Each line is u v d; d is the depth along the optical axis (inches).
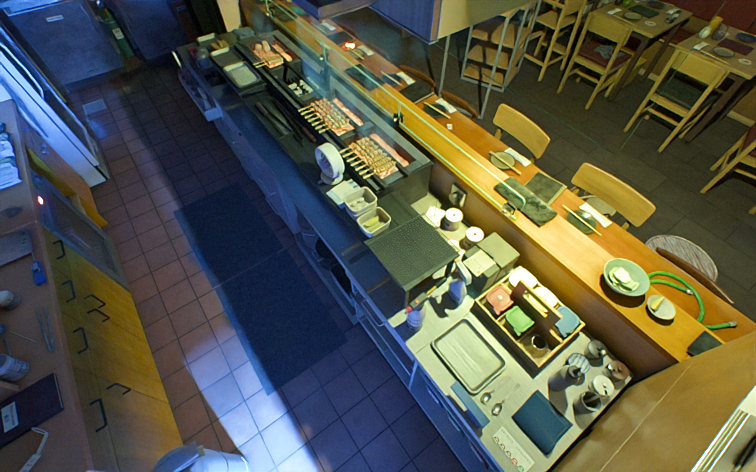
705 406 30.34
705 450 22.83
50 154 98.55
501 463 45.57
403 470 73.41
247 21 117.73
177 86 154.56
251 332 90.40
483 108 135.74
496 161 83.93
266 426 78.25
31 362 52.38
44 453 45.71
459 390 48.14
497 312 53.58
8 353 53.17
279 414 79.62
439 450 75.41
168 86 154.60
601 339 54.51
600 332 53.95
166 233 108.85
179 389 82.81
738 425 22.63
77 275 71.31
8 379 50.02
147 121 140.63
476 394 50.35
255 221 111.06
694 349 45.33
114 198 117.26
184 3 109.23
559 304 55.76
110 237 108.12
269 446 76.05
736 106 136.01
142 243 106.76
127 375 67.66
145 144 132.69
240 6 115.08
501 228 61.27
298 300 95.44
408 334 55.45
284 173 76.01
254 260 102.87
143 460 57.19
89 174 115.58
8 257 62.17
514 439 47.04
